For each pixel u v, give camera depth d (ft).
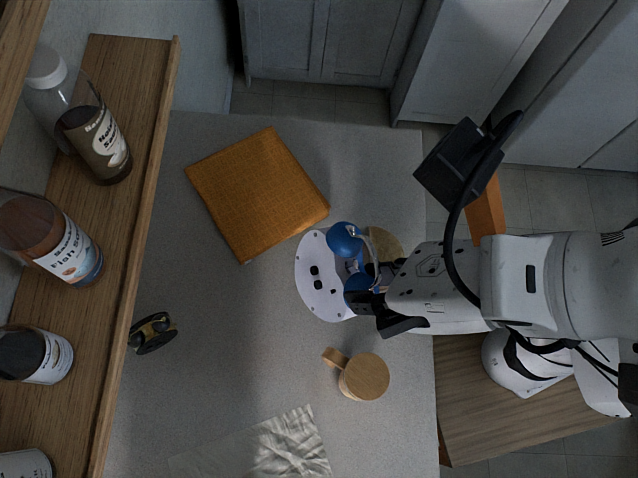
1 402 1.704
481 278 1.122
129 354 2.814
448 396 3.429
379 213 3.301
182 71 4.253
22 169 1.847
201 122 3.446
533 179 7.063
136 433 2.663
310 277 1.965
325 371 2.877
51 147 2.055
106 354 1.794
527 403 3.460
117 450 2.624
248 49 6.314
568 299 1.110
